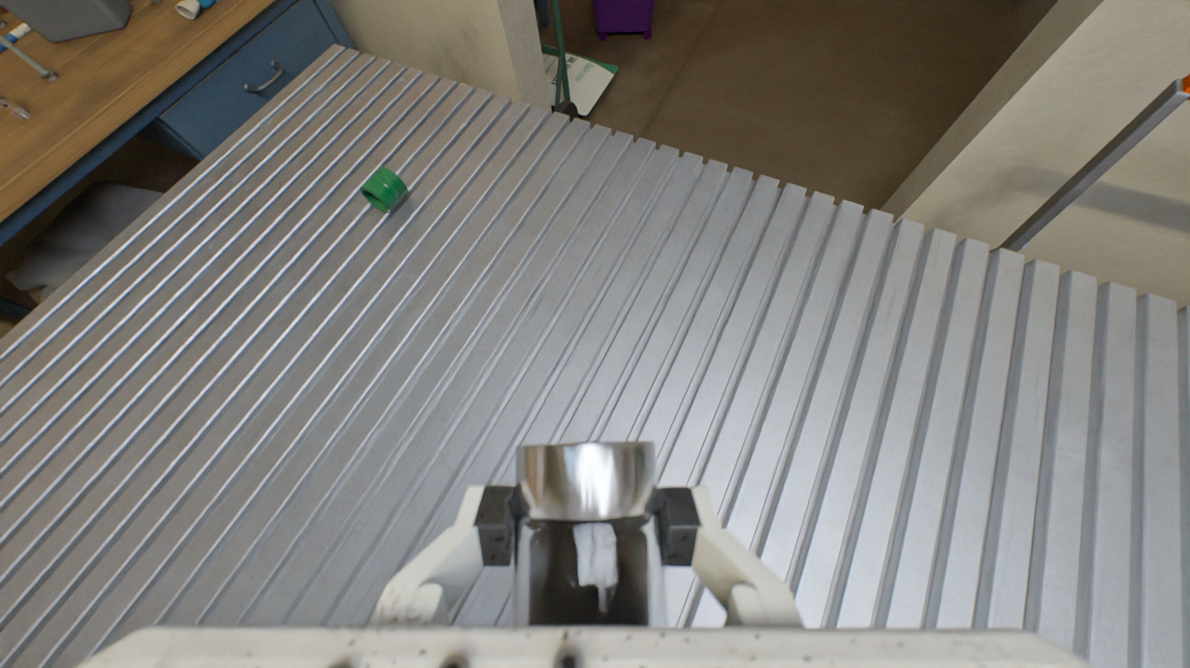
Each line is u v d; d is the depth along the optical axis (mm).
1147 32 585
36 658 348
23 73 873
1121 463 350
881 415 389
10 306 1193
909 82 1719
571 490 110
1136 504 342
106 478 408
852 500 353
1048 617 311
